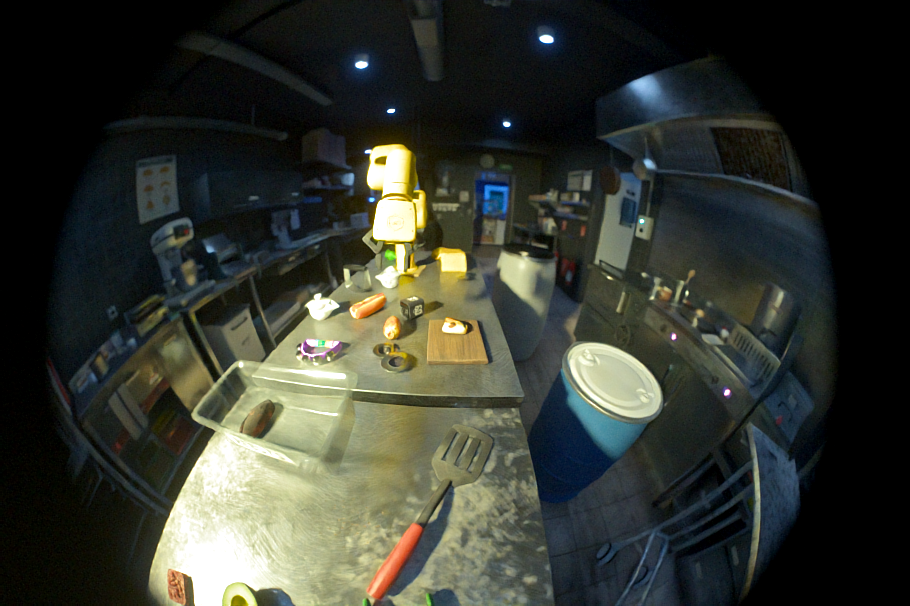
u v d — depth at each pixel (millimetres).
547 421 834
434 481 304
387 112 2502
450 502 276
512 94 1805
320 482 284
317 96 1393
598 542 679
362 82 1491
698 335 685
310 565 171
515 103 2052
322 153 2562
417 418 408
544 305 1647
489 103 2176
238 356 1430
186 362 895
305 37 501
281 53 573
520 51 905
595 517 803
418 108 2300
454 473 313
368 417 404
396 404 481
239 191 1357
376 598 150
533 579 169
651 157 1039
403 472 315
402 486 295
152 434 708
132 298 619
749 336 440
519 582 168
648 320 1057
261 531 189
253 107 1180
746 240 479
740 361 454
